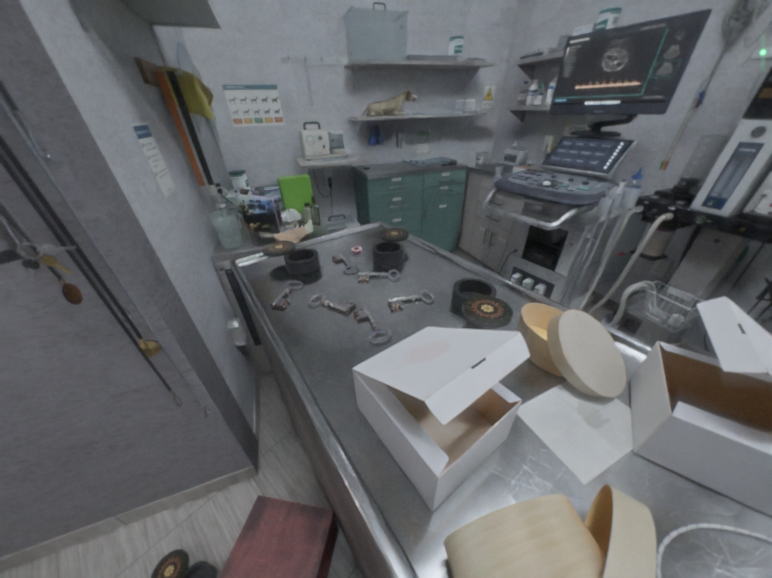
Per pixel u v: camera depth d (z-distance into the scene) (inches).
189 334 33.63
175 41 58.98
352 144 93.26
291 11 71.89
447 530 13.48
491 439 14.65
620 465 15.68
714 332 13.84
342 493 19.53
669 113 61.32
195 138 43.83
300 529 35.41
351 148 93.79
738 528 13.27
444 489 13.39
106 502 38.55
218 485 44.97
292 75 77.53
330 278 33.71
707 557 12.46
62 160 19.94
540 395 19.48
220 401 38.40
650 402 16.28
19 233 19.63
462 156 109.53
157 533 41.18
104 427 32.35
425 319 26.80
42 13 21.23
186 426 36.60
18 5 19.09
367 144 94.92
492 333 14.44
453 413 10.65
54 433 30.54
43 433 30.09
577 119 79.62
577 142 59.95
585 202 47.88
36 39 20.02
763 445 12.54
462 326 25.82
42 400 28.22
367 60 73.99
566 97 57.68
